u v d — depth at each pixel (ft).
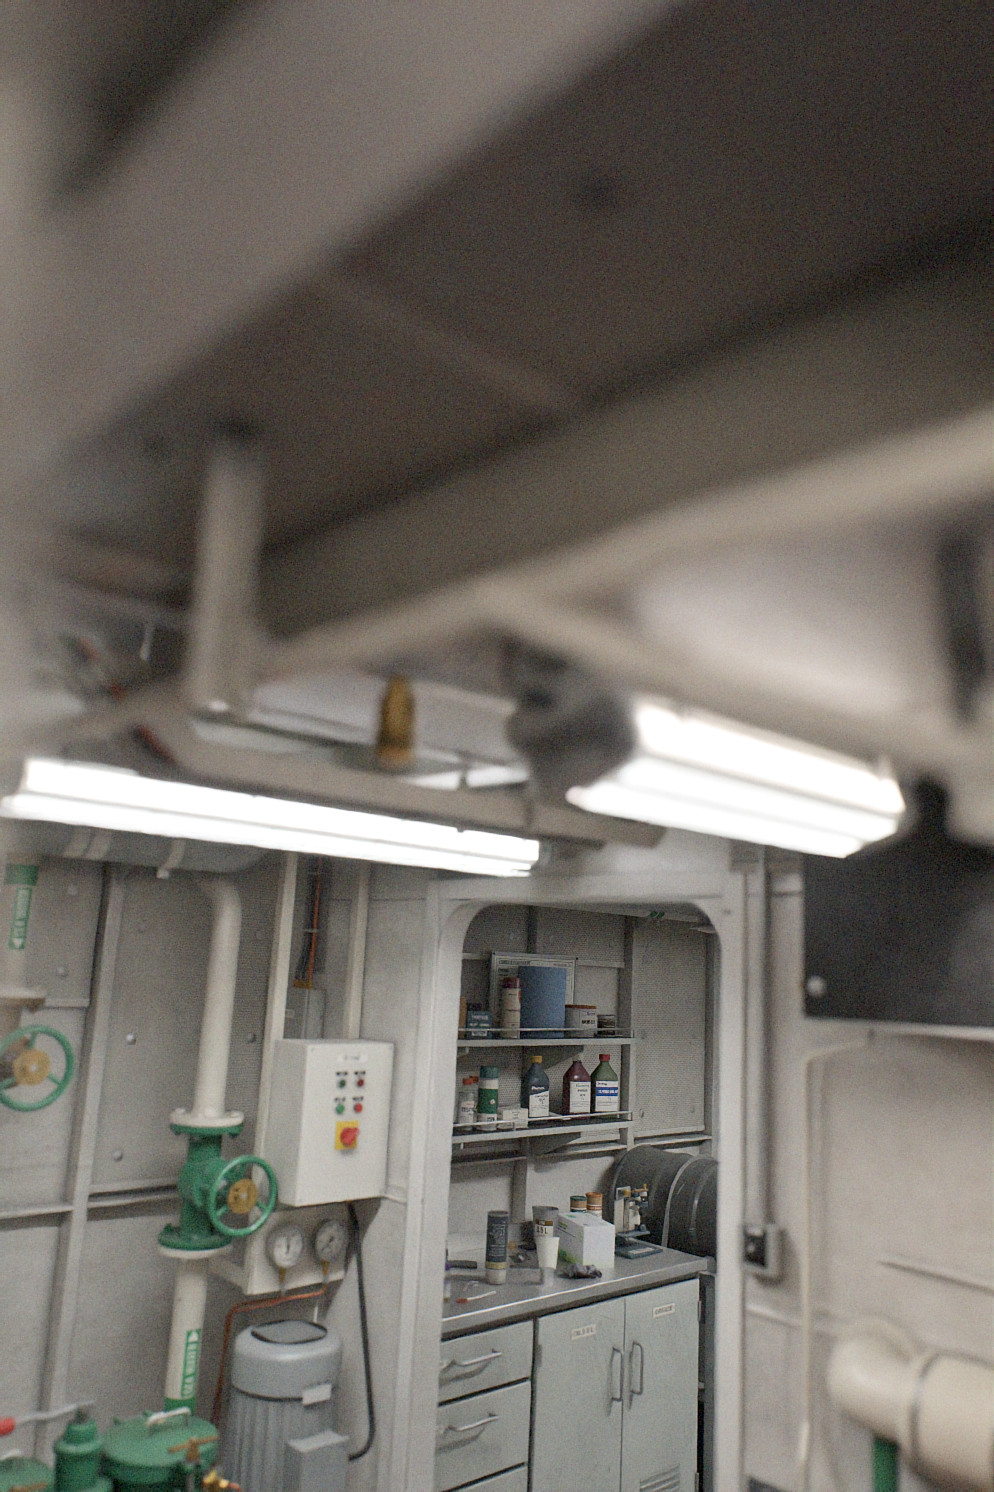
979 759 2.108
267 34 1.325
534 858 8.099
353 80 1.388
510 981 12.219
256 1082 10.797
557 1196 13.508
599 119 1.887
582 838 6.529
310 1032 10.328
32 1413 7.312
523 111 1.878
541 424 2.959
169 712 3.398
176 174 1.573
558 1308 10.755
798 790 4.343
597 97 1.839
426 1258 8.956
